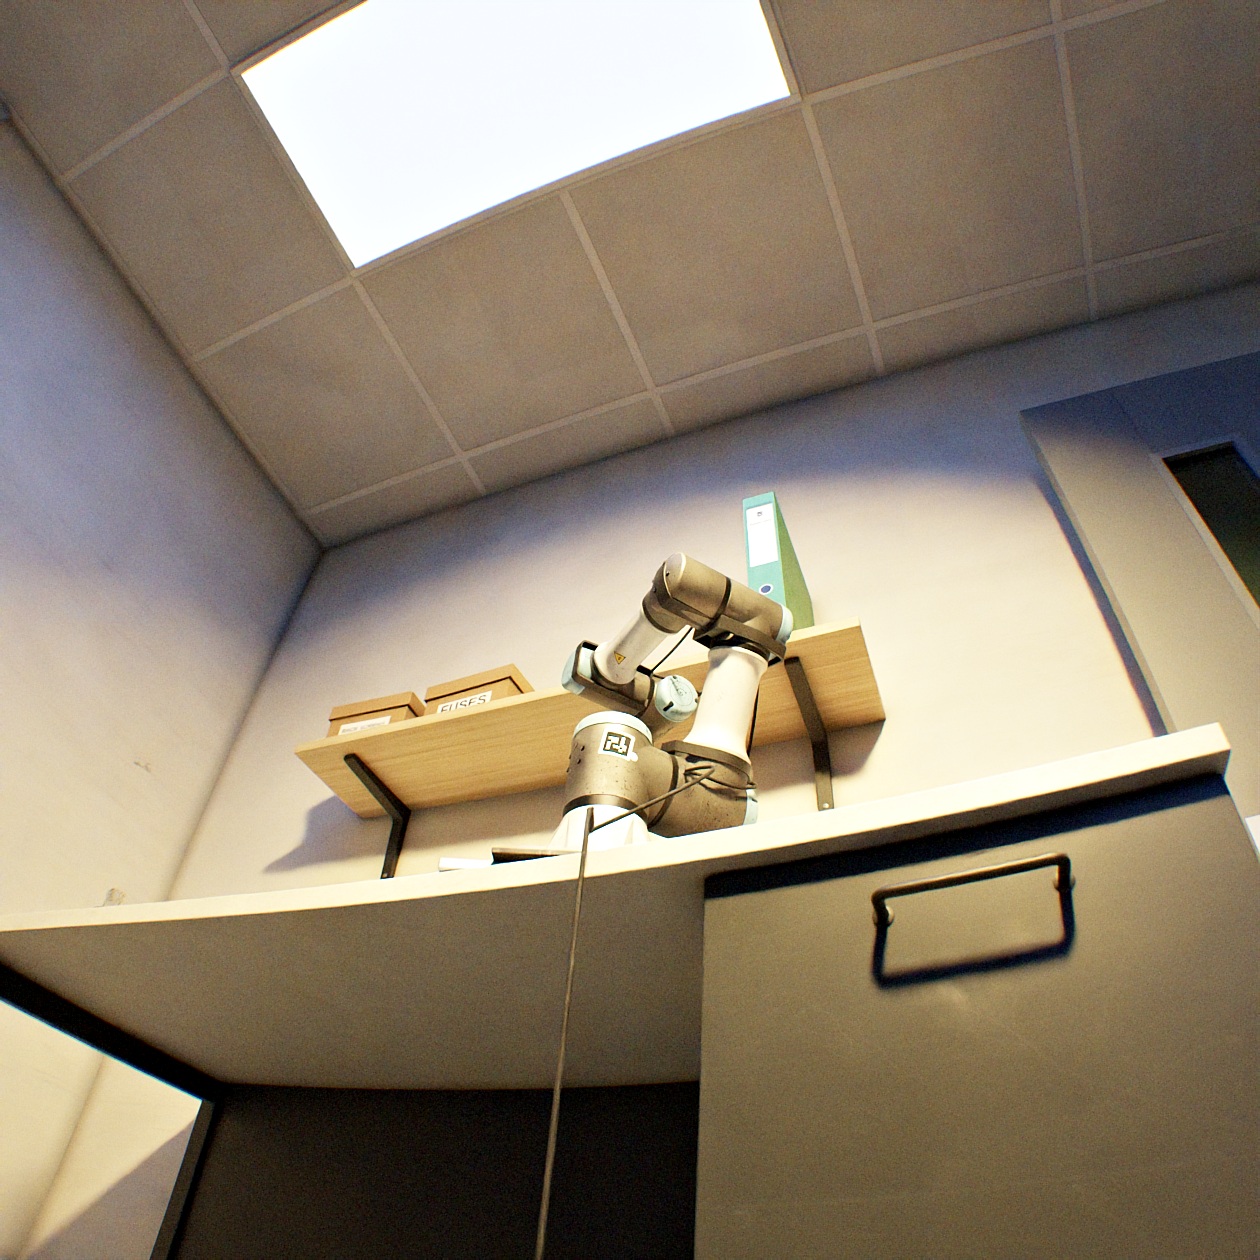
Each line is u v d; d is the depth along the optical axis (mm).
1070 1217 389
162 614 2025
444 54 1684
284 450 2470
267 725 2152
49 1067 1424
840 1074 500
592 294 2092
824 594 1708
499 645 2003
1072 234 1864
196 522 2208
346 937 787
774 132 1779
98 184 1896
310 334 2199
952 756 1332
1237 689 1033
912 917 558
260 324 2178
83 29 1638
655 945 746
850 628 1292
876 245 1946
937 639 1512
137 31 1644
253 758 2074
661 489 2204
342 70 1709
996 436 1842
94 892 1641
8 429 1675
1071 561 1507
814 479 1987
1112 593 1247
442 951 789
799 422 2182
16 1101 1345
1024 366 1986
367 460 2483
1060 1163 410
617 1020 889
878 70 1658
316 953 825
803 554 1817
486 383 2287
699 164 1846
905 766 1355
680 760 942
